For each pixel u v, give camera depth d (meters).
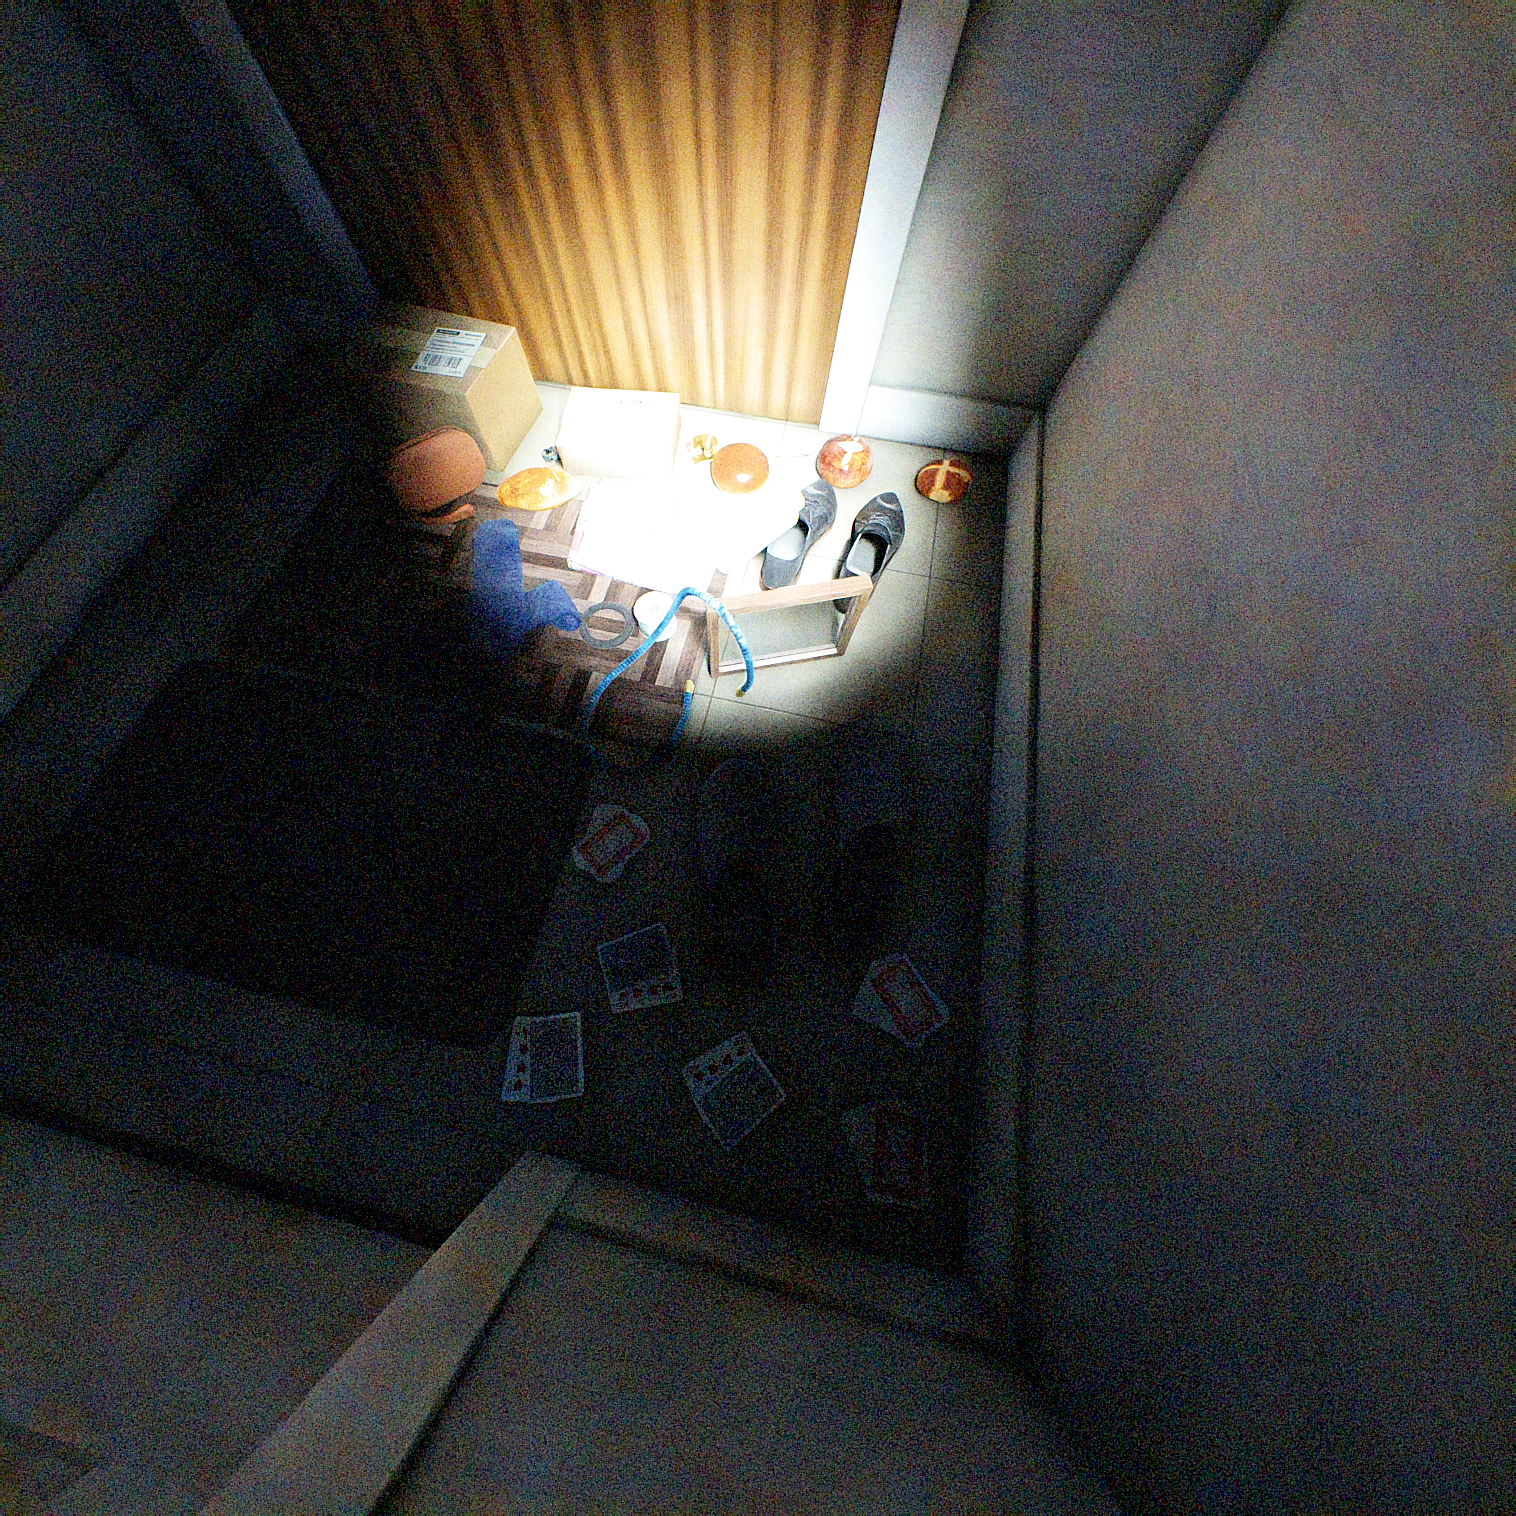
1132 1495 0.320
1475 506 0.261
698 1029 0.601
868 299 0.743
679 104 0.615
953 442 0.915
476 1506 0.243
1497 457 0.256
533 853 0.670
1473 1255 0.208
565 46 0.594
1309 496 0.350
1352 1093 0.257
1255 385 0.418
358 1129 0.567
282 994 0.612
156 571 0.838
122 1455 0.303
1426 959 0.241
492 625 0.777
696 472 0.912
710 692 0.757
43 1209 0.457
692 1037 0.598
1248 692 0.363
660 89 0.607
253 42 0.650
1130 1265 0.355
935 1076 0.583
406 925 0.639
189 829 0.682
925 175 0.630
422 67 0.636
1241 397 0.429
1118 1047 0.407
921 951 0.630
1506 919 0.219
